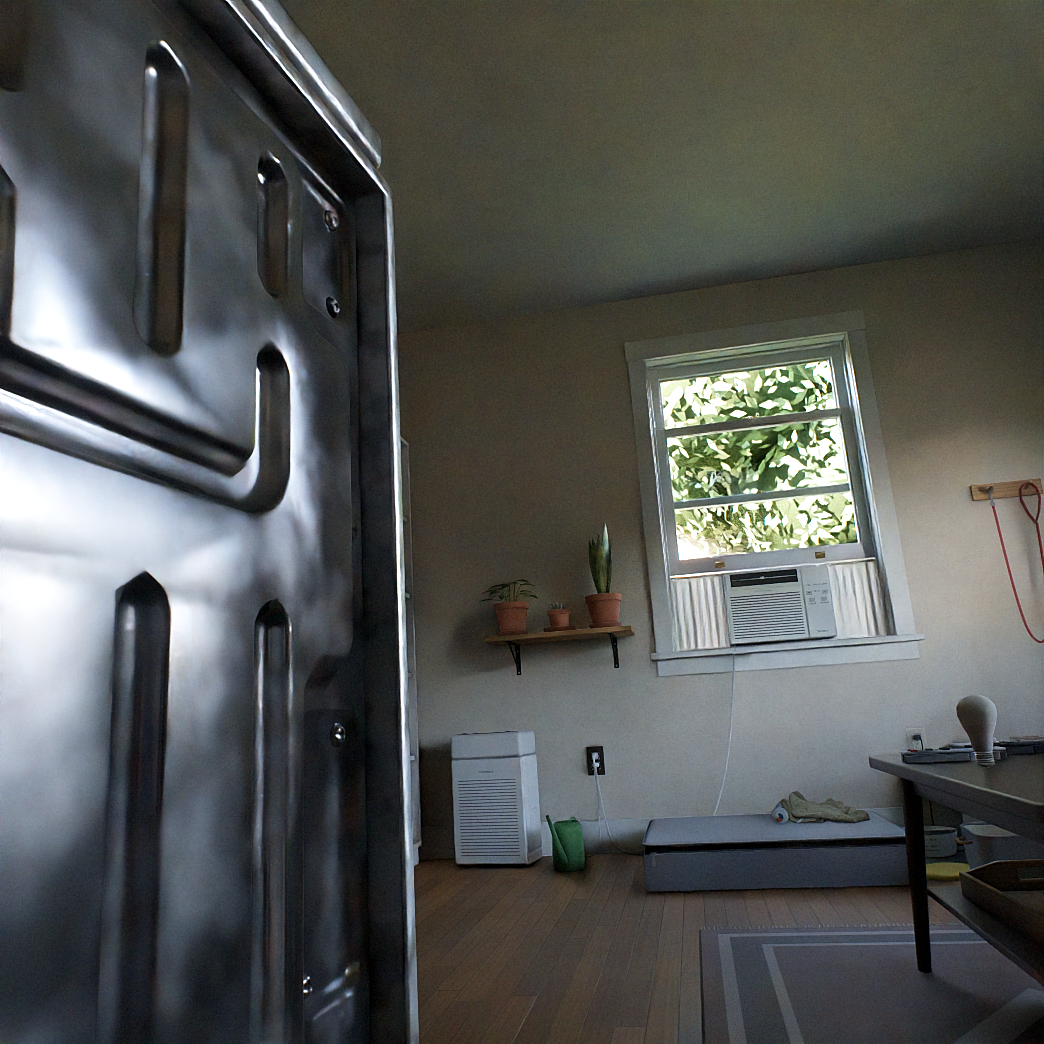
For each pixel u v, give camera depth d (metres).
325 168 0.489
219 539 0.328
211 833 0.302
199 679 0.306
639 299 3.861
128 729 0.282
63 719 0.248
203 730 0.305
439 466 3.877
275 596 0.358
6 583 0.235
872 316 3.632
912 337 3.578
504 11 2.253
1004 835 2.225
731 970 1.764
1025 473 3.372
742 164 2.956
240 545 0.340
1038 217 3.411
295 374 0.398
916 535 3.403
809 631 3.331
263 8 0.399
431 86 2.502
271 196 0.410
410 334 4.055
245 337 0.362
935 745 3.225
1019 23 2.406
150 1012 0.266
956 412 3.476
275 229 0.407
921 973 1.669
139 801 0.279
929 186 3.155
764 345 3.698
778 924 2.127
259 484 0.376
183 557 0.306
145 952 0.269
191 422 0.321
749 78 2.552
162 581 0.295
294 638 0.368
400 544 0.466
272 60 0.404
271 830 0.344
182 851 0.287
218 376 0.340
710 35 2.378
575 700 3.527
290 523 0.377
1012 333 3.501
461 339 3.995
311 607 0.384
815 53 2.469
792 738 3.330
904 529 3.417
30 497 0.247
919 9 2.334
